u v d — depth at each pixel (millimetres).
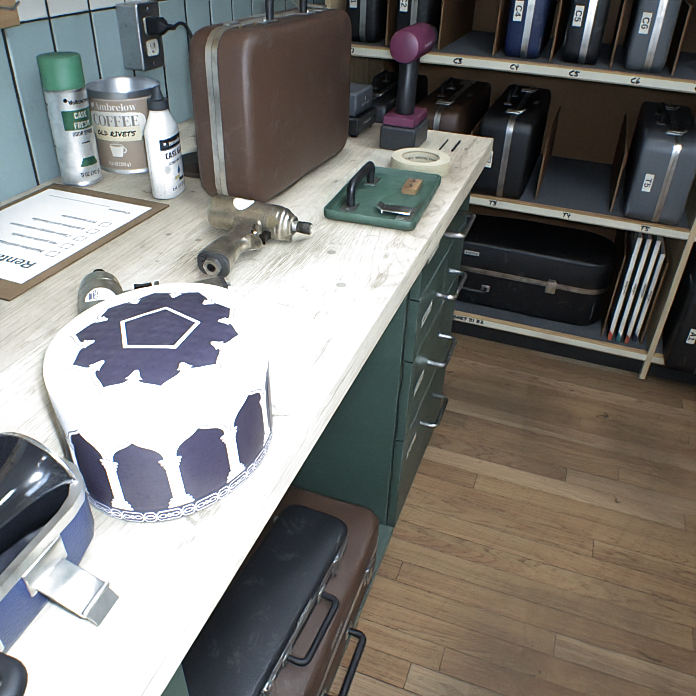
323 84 1045
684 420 1912
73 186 1030
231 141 892
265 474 510
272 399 589
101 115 1036
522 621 1343
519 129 1814
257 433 497
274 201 995
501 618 1348
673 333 1928
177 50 1313
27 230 875
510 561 1472
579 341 2094
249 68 831
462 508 1603
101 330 482
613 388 2037
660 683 1232
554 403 1965
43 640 386
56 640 386
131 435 416
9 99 953
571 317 2144
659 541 1528
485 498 1633
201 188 1035
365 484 1369
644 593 1405
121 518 463
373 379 1208
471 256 2161
